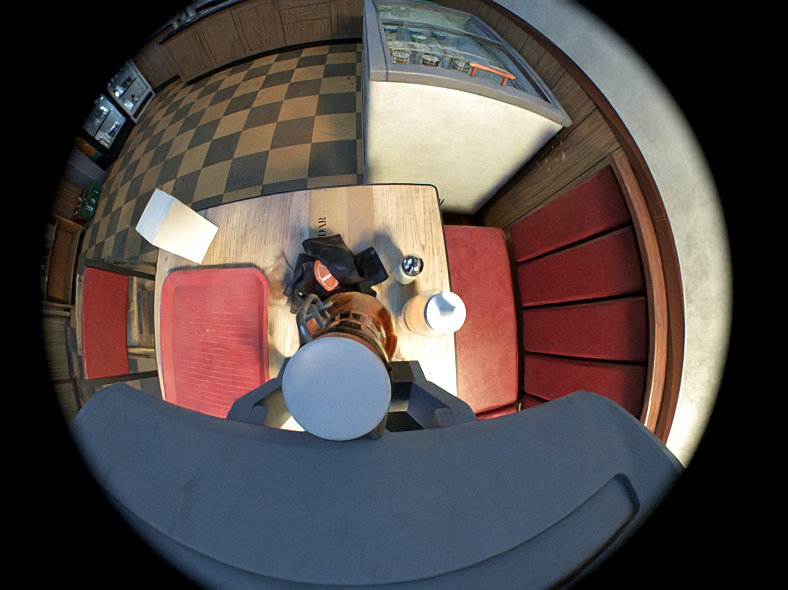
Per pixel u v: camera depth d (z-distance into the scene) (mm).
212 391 341
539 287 621
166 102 1198
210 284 367
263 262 386
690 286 161
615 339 341
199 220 320
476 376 688
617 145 291
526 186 747
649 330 235
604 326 377
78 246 865
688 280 167
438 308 228
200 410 331
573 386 461
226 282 370
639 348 268
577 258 460
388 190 426
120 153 1061
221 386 345
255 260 385
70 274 718
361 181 1225
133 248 1014
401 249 413
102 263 311
